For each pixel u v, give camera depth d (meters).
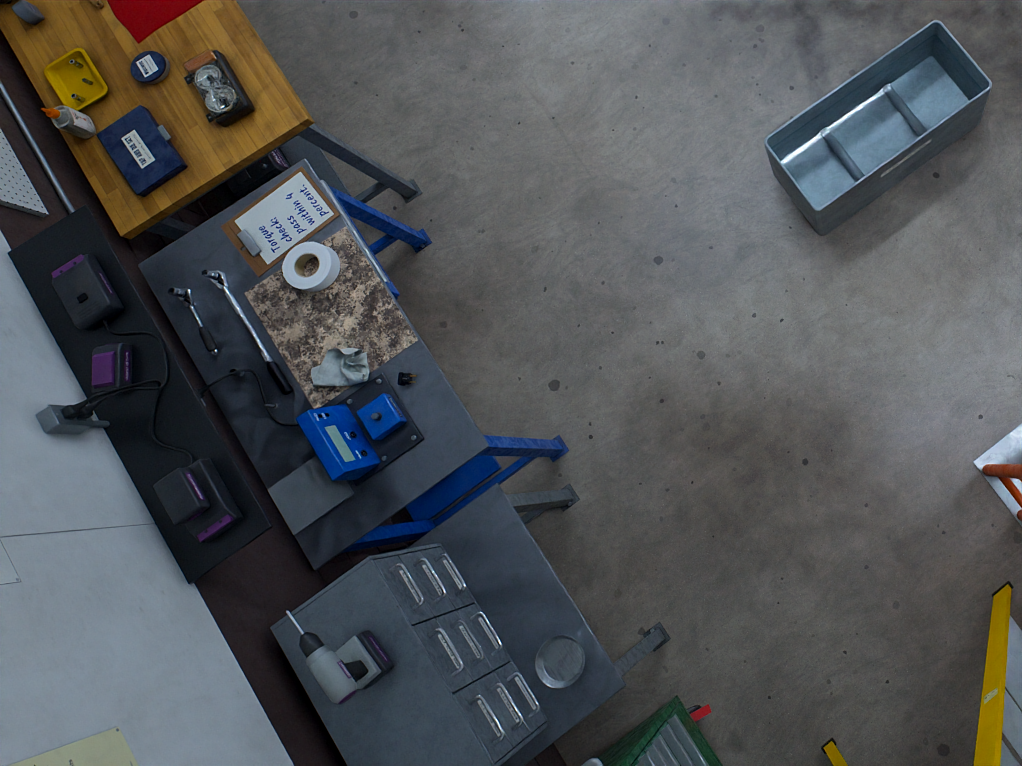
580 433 3.808
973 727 3.555
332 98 4.153
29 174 2.915
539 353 3.886
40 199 2.851
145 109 3.157
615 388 3.854
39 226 2.791
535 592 2.909
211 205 3.904
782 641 3.623
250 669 2.380
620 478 3.766
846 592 3.669
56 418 2.289
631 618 3.638
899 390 3.863
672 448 3.797
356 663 2.352
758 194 4.064
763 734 3.542
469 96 4.162
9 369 2.314
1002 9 4.293
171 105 3.185
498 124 4.131
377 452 2.899
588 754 3.519
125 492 2.394
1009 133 4.145
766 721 3.553
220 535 2.411
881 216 4.045
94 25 3.254
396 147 4.100
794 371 3.878
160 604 2.255
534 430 3.809
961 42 4.250
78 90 3.191
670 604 3.652
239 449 2.958
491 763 2.396
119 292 2.563
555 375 3.864
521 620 2.889
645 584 3.669
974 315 3.943
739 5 4.284
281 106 3.188
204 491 2.389
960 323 3.934
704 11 4.275
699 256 3.994
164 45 3.238
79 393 2.479
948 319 3.938
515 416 3.822
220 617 2.405
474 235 4.006
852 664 3.605
